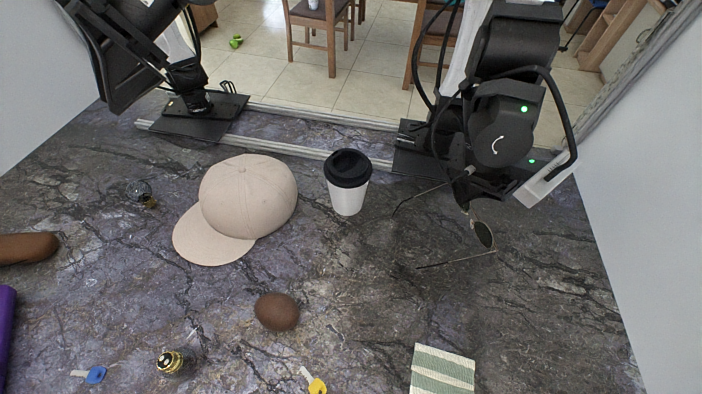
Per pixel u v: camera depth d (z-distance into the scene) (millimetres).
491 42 295
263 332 474
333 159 532
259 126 780
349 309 498
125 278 524
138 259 547
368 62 2714
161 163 694
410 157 683
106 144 730
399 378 438
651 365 433
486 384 436
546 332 481
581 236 592
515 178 371
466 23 482
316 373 441
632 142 541
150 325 478
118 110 362
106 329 473
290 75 2561
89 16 283
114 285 516
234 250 548
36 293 506
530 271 544
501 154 303
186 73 648
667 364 411
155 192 642
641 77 548
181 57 617
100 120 785
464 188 457
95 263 541
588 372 447
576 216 621
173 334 470
